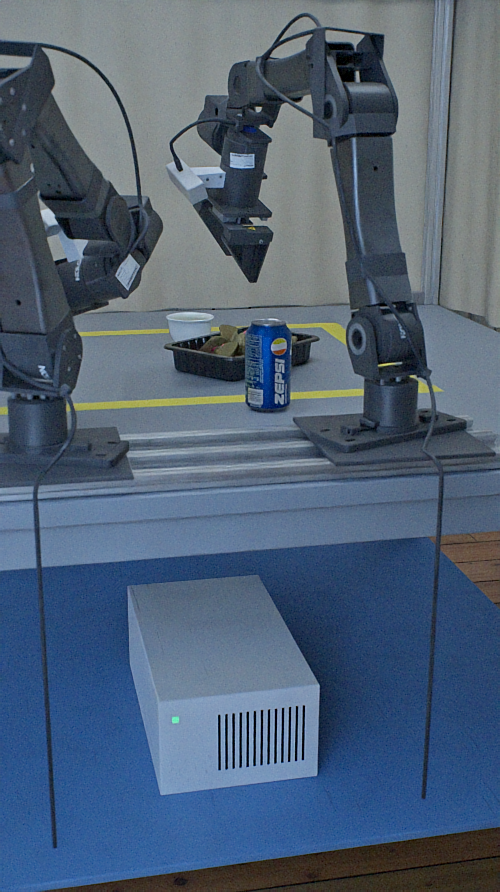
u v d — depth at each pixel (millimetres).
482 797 1527
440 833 1463
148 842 1429
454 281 2283
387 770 1588
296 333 1823
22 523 1154
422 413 1366
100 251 1318
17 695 1786
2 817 1478
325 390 1626
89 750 1634
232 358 1640
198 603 1782
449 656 1922
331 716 1729
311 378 1698
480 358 1842
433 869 1741
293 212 2281
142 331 2050
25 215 1095
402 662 1900
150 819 1476
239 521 1218
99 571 2268
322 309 2288
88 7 2087
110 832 1449
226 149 1520
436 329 2085
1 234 1114
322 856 1770
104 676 1848
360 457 1224
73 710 1743
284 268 2318
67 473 1165
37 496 1098
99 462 1182
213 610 1758
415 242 2344
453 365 1790
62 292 1179
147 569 2279
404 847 1792
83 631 2007
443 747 1647
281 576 2248
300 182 2263
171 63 2144
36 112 1083
